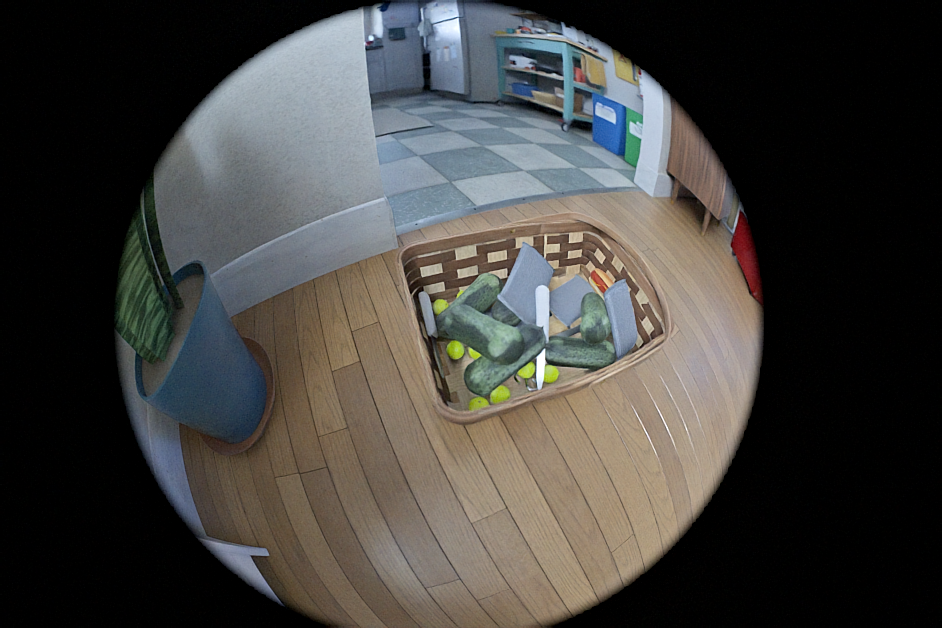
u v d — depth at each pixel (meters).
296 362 0.515
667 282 0.600
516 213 0.764
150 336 0.196
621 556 0.233
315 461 0.402
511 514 0.343
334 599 0.223
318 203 0.520
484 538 0.322
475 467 0.395
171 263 0.387
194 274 0.343
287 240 0.542
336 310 0.585
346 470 0.395
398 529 0.336
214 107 0.198
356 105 0.385
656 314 0.416
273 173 0.417
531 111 1.822
